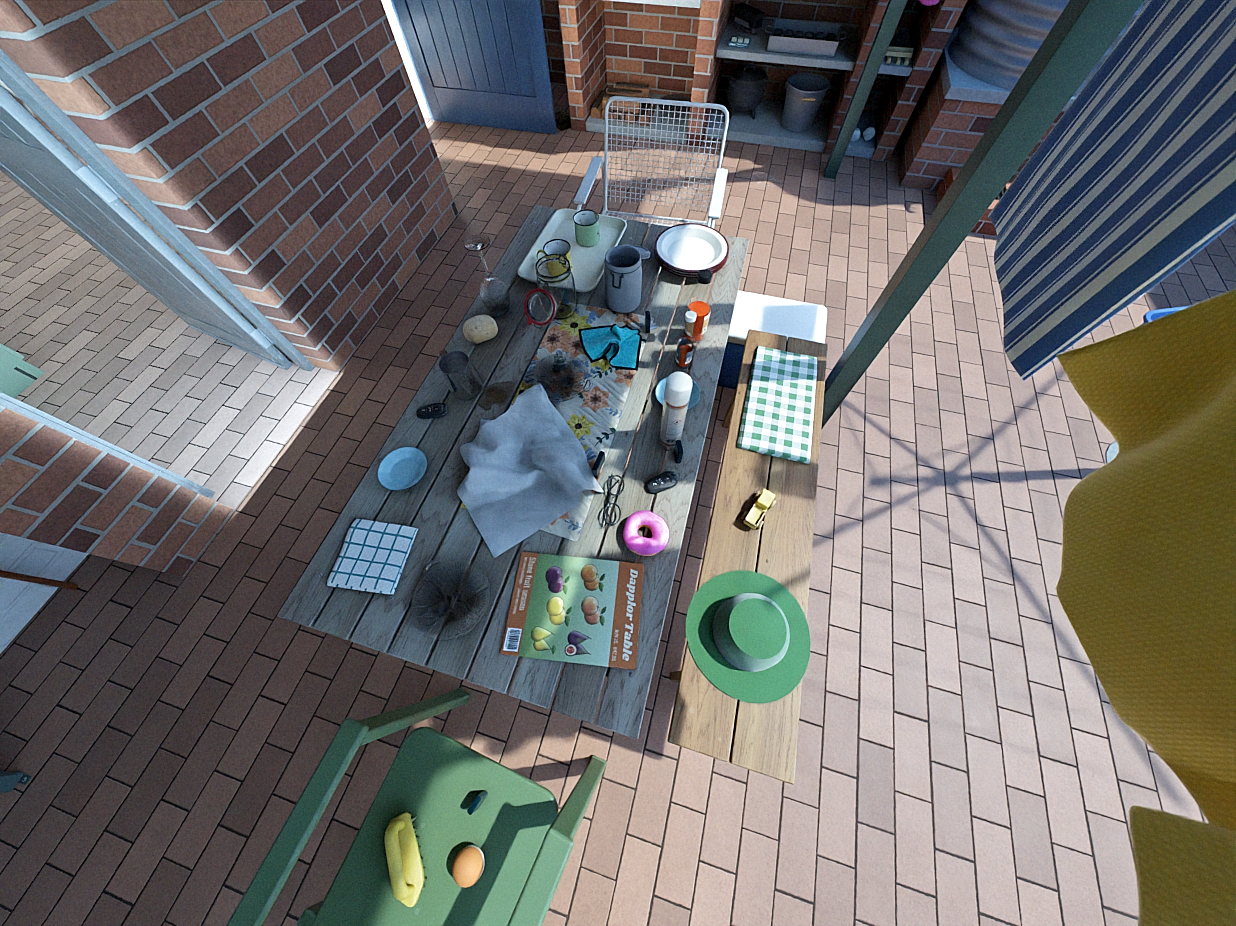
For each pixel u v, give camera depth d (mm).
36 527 1263
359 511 1013
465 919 910
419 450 1065
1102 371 532
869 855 1262
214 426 2026
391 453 1064
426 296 2422
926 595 1607
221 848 1294
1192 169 506
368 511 1013
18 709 1479
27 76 1142
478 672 846
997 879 1232
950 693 1455
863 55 2566
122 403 2099
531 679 839
